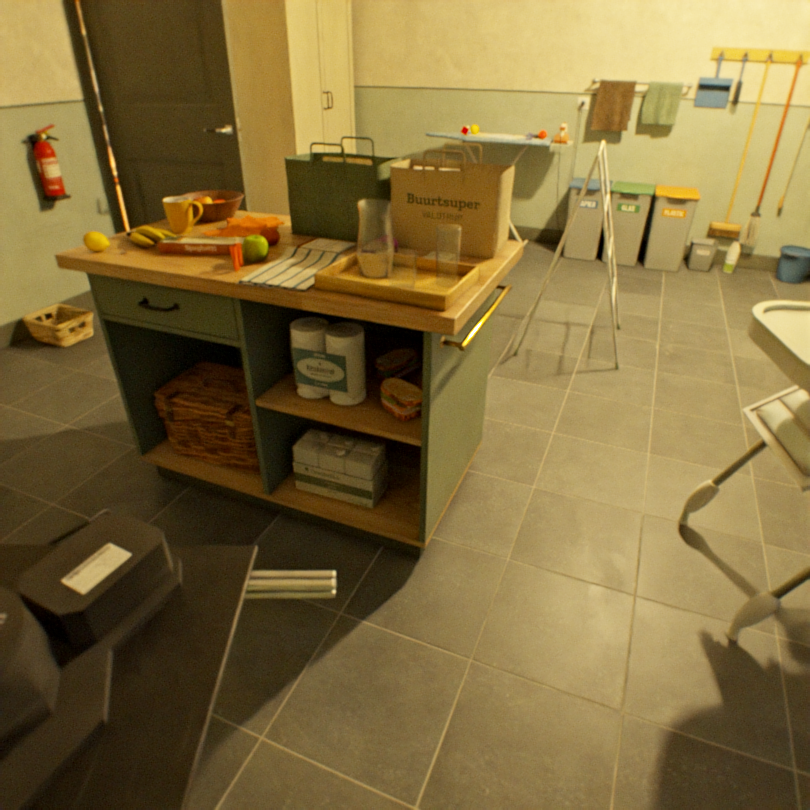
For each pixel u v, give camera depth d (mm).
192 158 3401
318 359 1653
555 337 3332
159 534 544
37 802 386
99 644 489
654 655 1540
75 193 3376
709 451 2366
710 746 1325
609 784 1255
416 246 1751
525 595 1718
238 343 1643
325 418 1659
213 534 1924
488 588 1740
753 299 3938
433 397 1503
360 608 1672
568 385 2840
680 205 4169
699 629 1612
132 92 3297
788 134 4036
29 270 3213
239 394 2001
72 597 477
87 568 505
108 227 3646
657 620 1640
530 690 1453
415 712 1401
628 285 4137
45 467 2224
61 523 1955
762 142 4122
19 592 480
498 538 1925
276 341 1776
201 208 1888
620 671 1499
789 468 1432
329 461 1848
